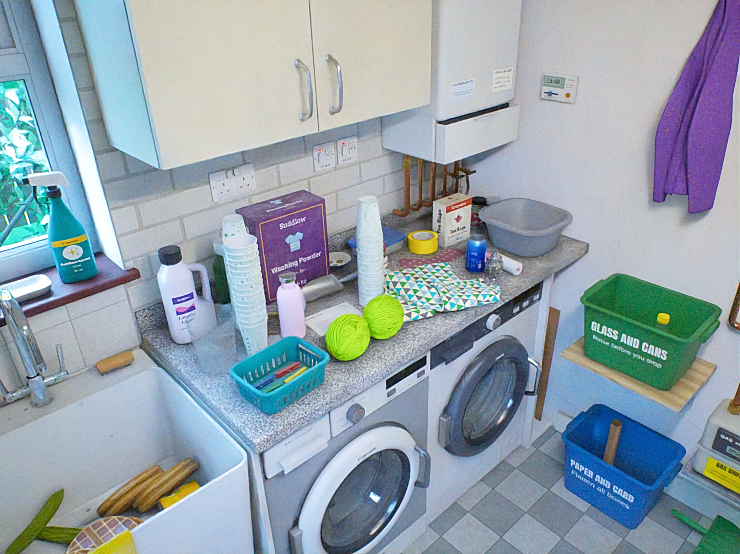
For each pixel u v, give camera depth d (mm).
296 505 1521
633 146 1874
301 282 1848
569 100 1957
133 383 1569
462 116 1923
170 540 1212
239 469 1274
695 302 1864
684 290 1915
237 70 1277
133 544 1129
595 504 2166
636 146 1867
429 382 1785
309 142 1858
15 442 1402
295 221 1747
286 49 1342
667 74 1724
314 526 1529
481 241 1875
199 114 1252
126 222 1539
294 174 1860
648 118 1809
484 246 1882
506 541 2065
